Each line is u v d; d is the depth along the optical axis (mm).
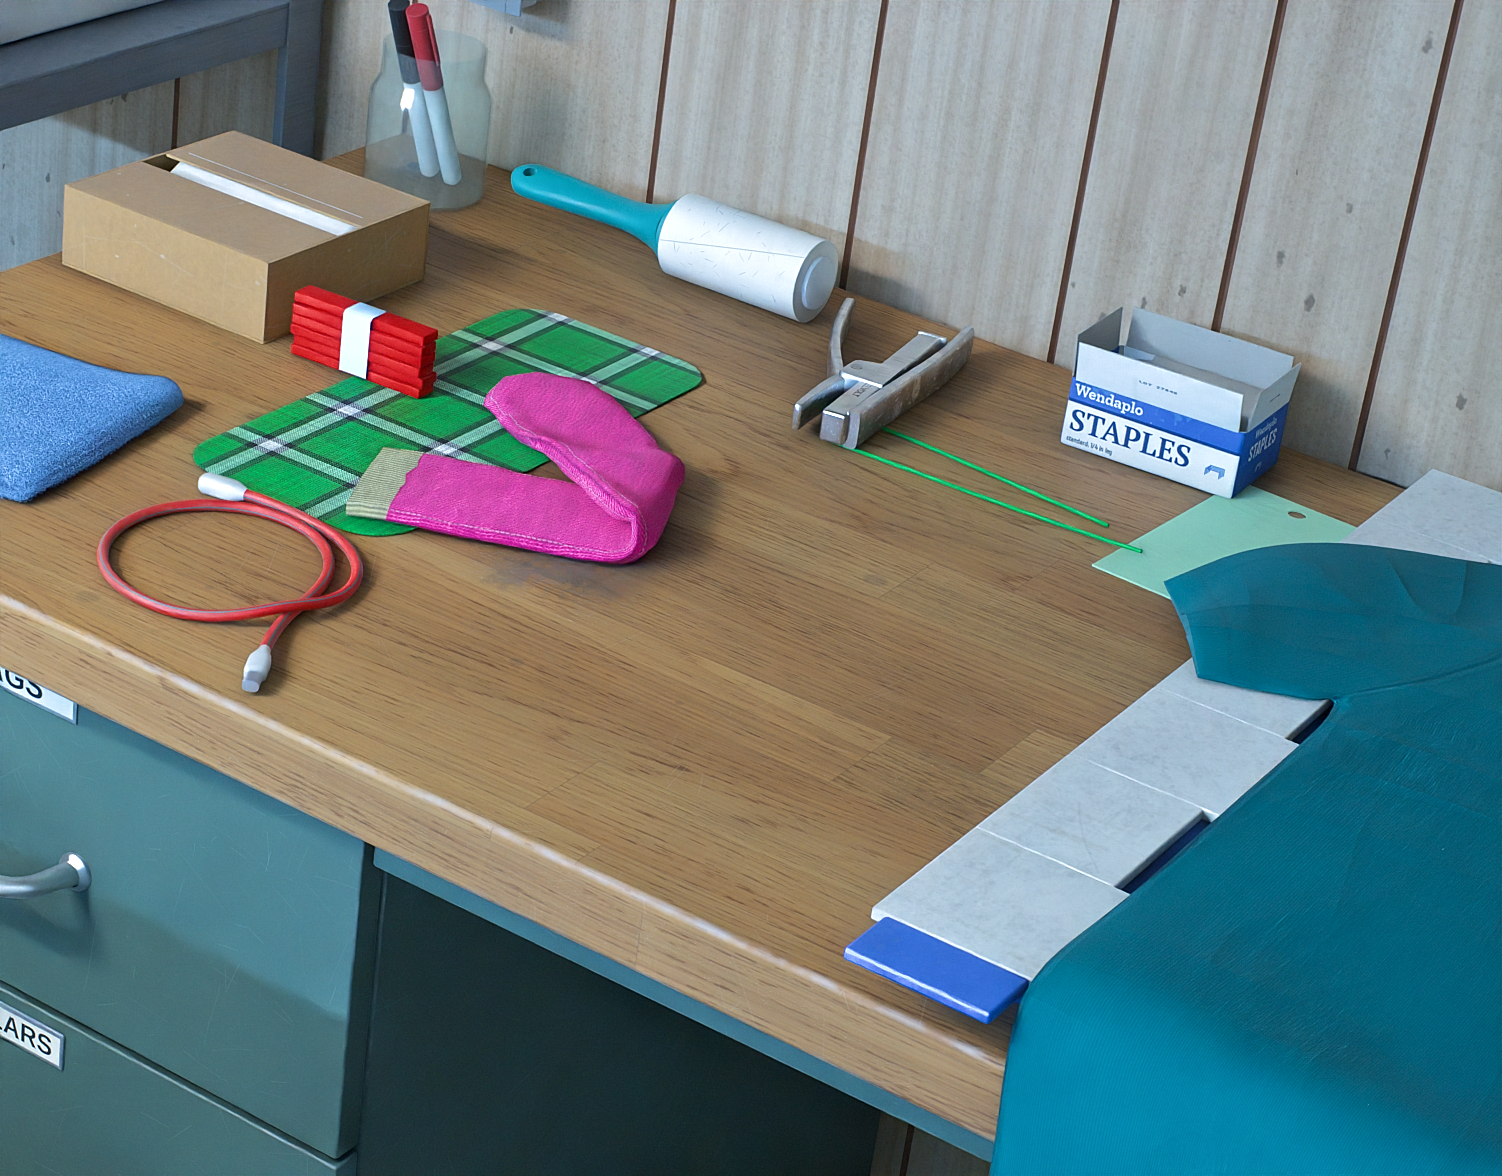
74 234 1953
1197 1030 1312
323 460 1769
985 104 2010
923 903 1393
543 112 2196
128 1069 1709
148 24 2145
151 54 2119
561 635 1629
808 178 2098
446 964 1667
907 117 2043
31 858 1698
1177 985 1339
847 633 1669
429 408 1845
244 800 1596
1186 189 1954
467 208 2132
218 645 1577
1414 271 1891
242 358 1878
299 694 1545
